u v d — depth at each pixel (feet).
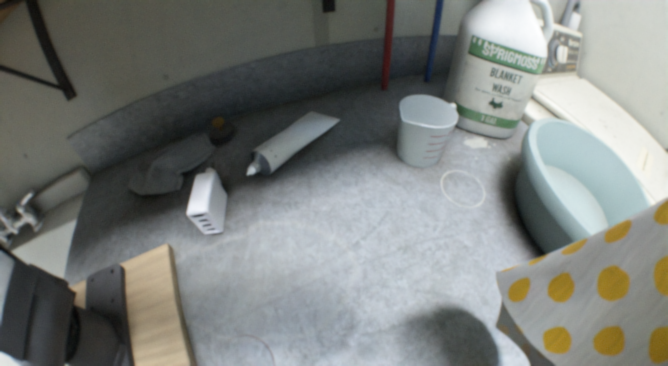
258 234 0.886
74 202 1.072
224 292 0.730
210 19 0.985
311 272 0.785
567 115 1.255
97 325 0.429
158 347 0.536
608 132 1.137
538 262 0.281
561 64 1.852
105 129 1.052
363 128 1.303
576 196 0.898
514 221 0.871
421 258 0.802
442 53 1.701
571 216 0.550
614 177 0.750
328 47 1.361
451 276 0.748
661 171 0.845
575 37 1.743
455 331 0.622
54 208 1.032
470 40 0.955
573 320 0.171
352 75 1.571
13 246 0.754
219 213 0.879
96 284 0.616
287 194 1.013
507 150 1.170
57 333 0.243
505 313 0.535
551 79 1.861
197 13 0.932
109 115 1.017
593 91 1.651
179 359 0.523
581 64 2.008
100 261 0.762
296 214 0.945
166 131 1.281
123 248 0.819
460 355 0.568
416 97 1.058
